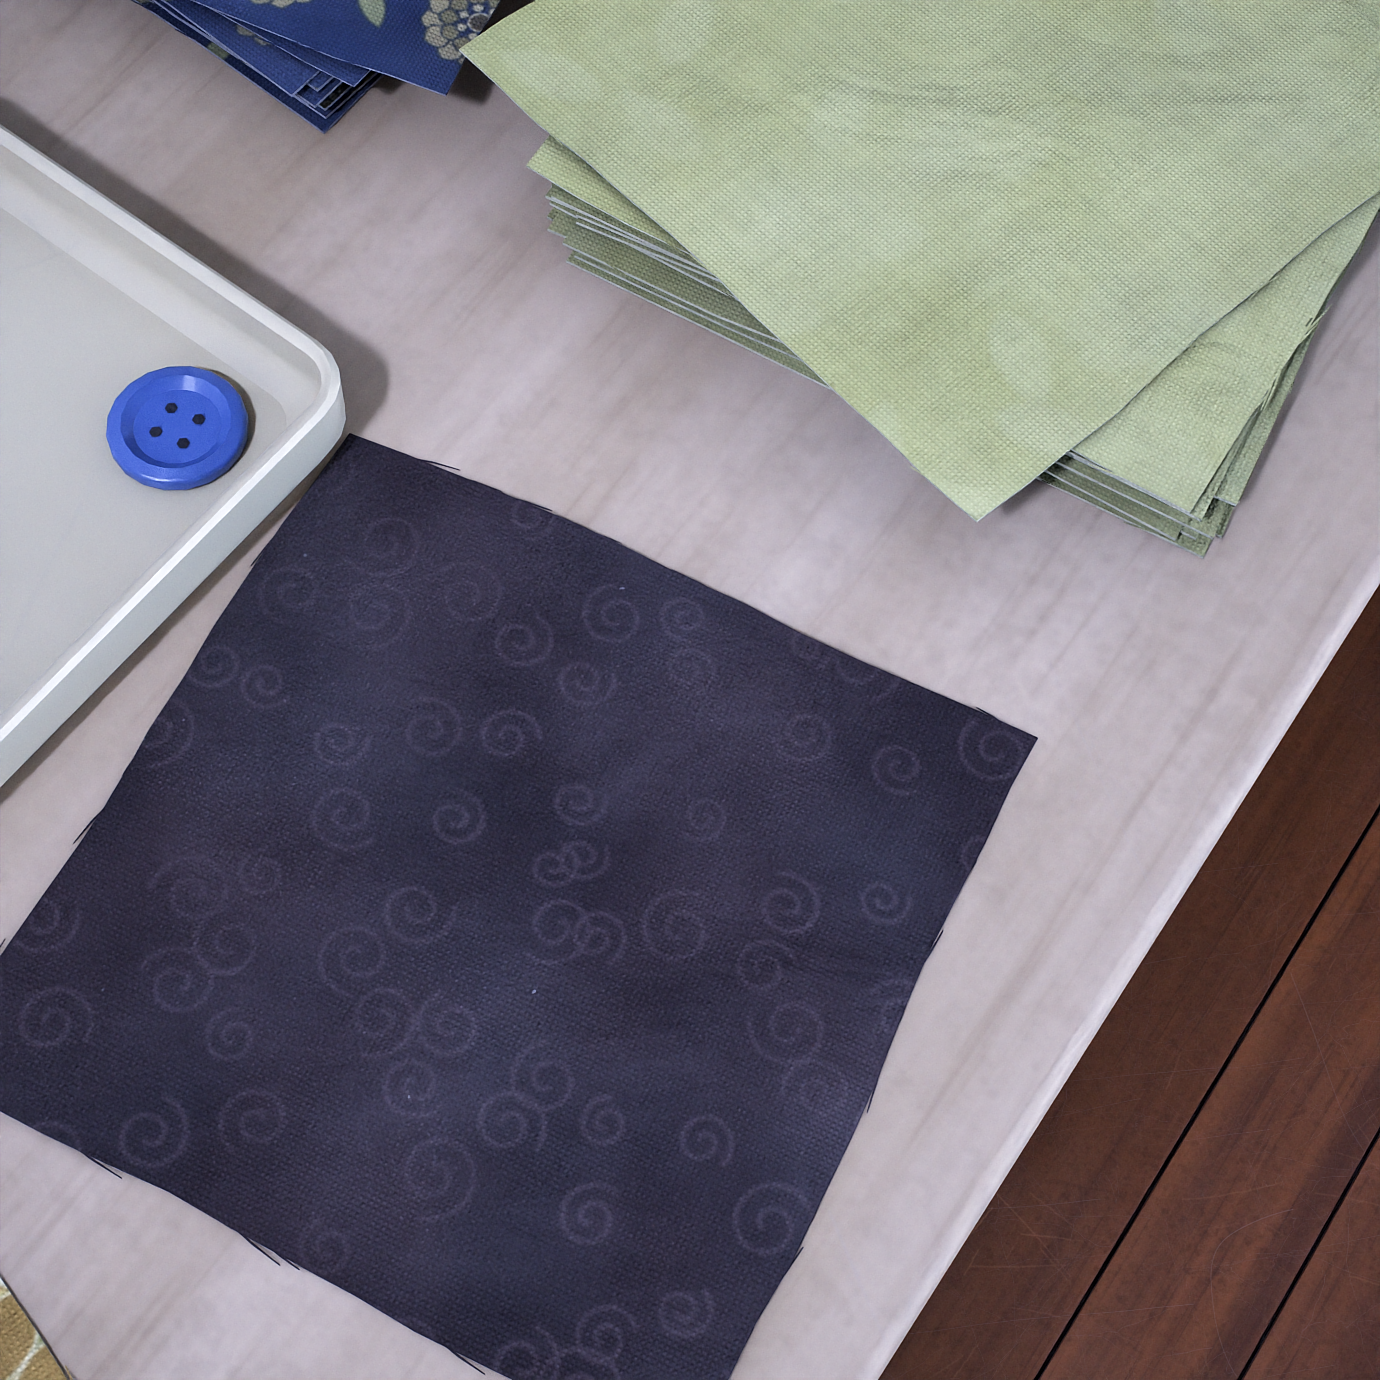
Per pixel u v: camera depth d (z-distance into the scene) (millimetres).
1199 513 383
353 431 403
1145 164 409
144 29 438
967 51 418
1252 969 1283
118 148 427
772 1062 357
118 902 364
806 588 393
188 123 430
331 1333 338
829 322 392
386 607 388
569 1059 356
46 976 358
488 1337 338
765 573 394
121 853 368
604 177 403
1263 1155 1239
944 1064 359
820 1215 348
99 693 380
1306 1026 1271
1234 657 390
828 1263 345
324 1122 351
